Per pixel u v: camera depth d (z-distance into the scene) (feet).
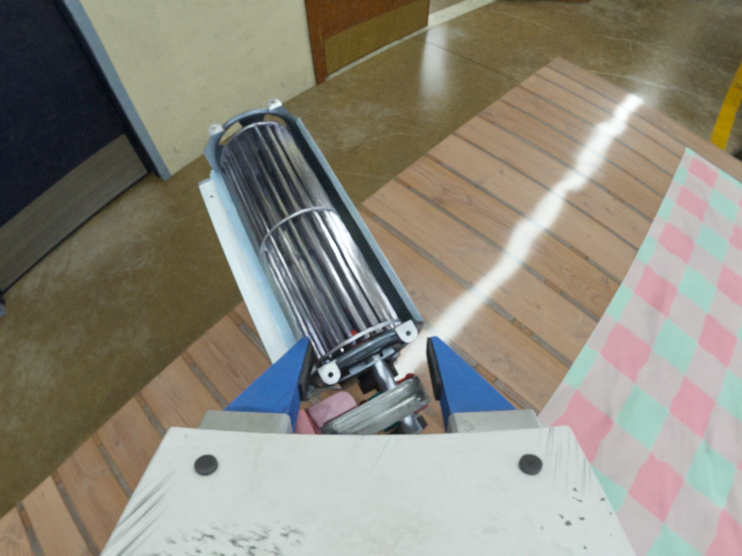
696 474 0.736
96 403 3.626
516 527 0.236
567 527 0.230
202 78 4.688
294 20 5.125
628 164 1.264
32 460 3.271
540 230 1.110
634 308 0.970
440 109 5.875
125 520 0.231
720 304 0.964
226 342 0.953
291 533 0.237
